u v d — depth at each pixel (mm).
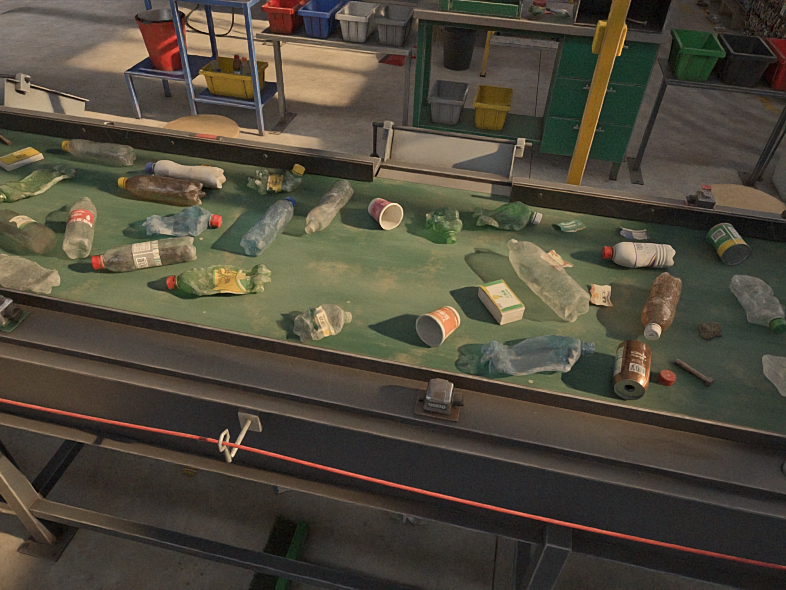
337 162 1703
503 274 1418
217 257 1427
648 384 1109
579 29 2980
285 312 1287
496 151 1796
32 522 1628
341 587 1473
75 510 1594
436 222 1578
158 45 3613
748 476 981
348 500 1213
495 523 1187
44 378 1227
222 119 2448
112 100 4115
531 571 1232
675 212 1575
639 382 1098
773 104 4508
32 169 1710
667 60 3329
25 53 4740
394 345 1223
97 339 1164
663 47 5458
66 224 1508
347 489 1232
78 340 1160
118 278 1353
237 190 1664
